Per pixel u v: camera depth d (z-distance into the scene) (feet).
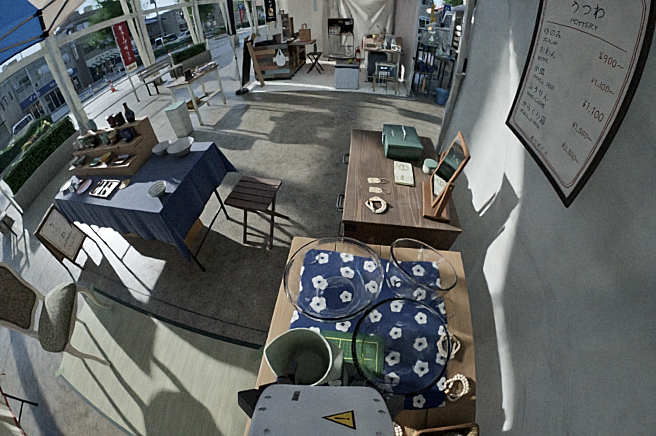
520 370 1.370
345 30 16.271
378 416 0.388
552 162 1.130
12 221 6.862
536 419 0.898
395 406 0.492
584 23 0.495
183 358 3.749
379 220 2.525
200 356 3.811
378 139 3.629
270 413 0.393
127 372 3.362
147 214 3.321
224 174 5.023
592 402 0.498
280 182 5.025
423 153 3.358
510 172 1.964
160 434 2.629
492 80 2.163
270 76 14.094
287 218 6.030
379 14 15.119
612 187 0.732
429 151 3.396
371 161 3.233
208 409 3.127
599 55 0.491
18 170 6.643
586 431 0.403
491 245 2.288
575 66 0.722
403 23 12.197
